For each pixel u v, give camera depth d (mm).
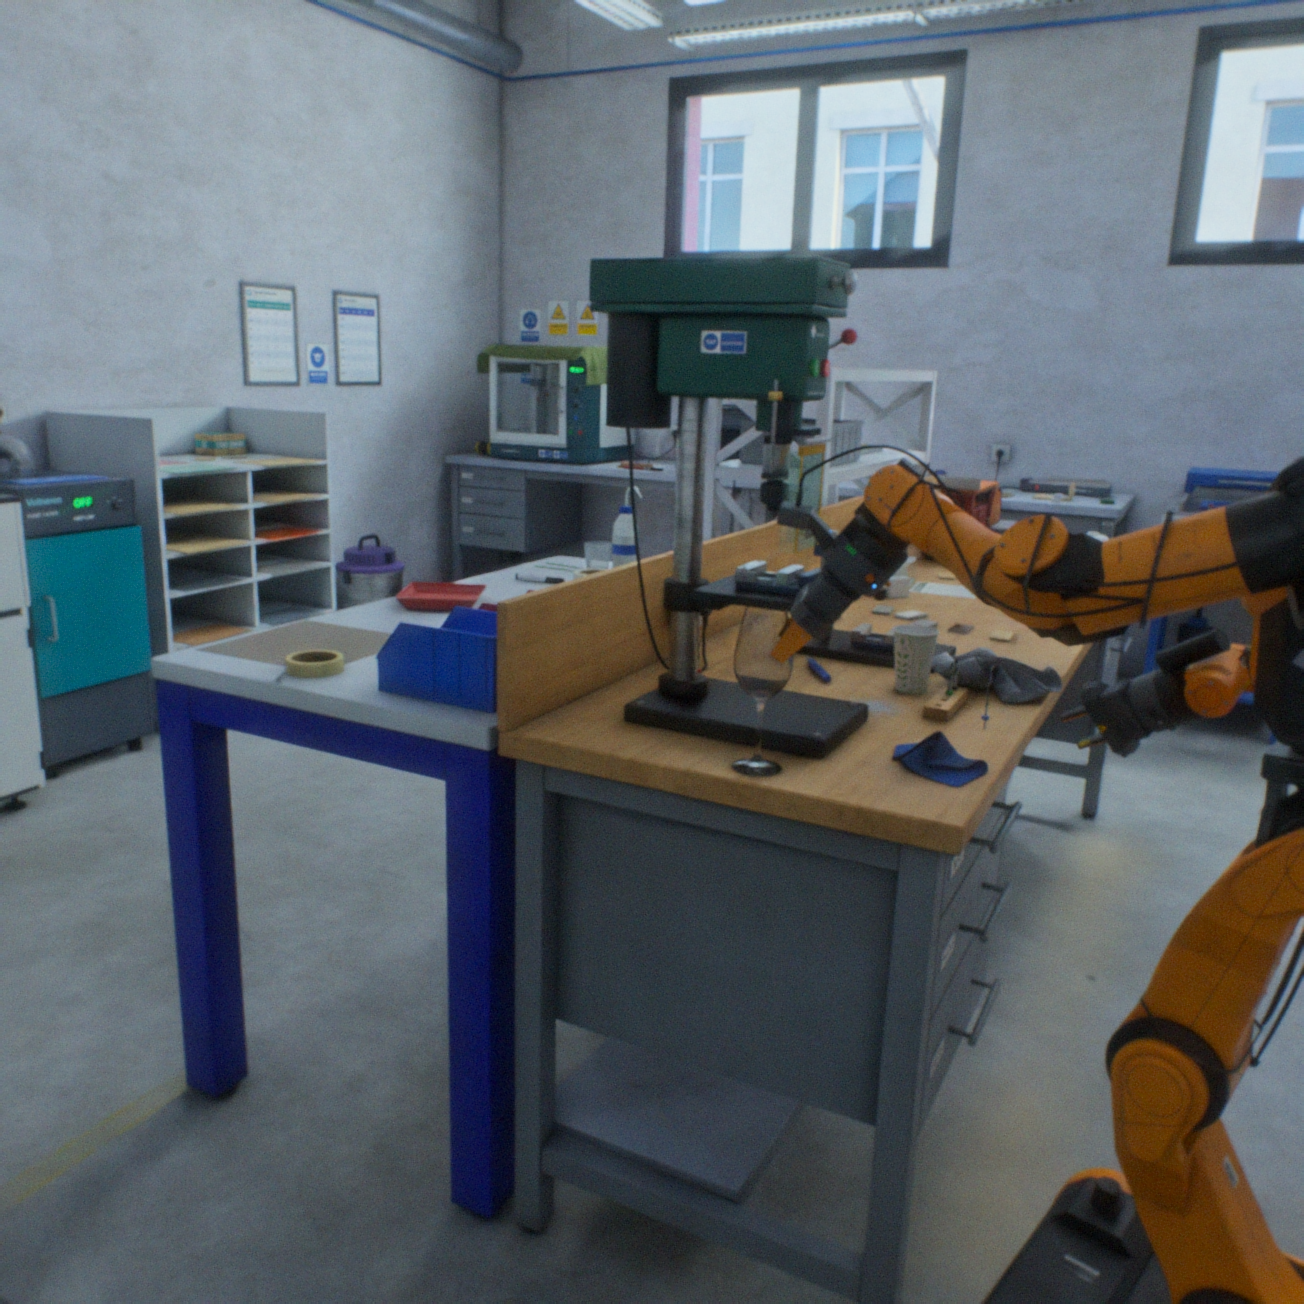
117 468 4219
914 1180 2085
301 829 3538
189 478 4679
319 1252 1877
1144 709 1674
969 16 5379
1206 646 1601
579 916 1804
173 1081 2303
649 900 1734
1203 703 1590
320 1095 2274
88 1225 1919
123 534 3951
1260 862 1266
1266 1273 1409
